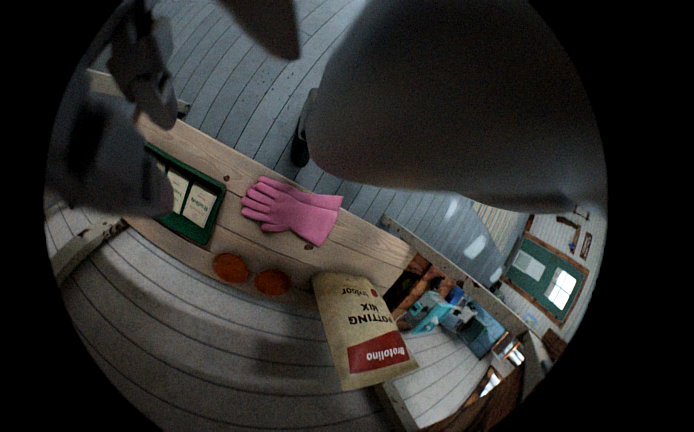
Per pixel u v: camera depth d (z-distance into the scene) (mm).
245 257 450
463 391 276
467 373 421
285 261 481
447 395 280
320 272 518
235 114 548
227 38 429
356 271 552
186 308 334
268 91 552
